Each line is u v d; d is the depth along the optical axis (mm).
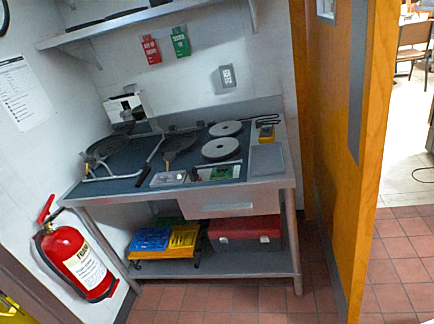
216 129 1290
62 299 1071
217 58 1262
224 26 1176
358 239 737
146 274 1430
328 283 1374
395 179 1924
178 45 1229
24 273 915
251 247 1376
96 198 1045
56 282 1054
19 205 942
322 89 991
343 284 1013
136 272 1457
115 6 1183
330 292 1331
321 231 1544
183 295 1508
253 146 1076
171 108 1447
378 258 1427
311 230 1703
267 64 1248
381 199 1789
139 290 1539
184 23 1190
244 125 1318
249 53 1229
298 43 1164
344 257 938
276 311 1313
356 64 553
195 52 1258
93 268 1051
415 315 1148
